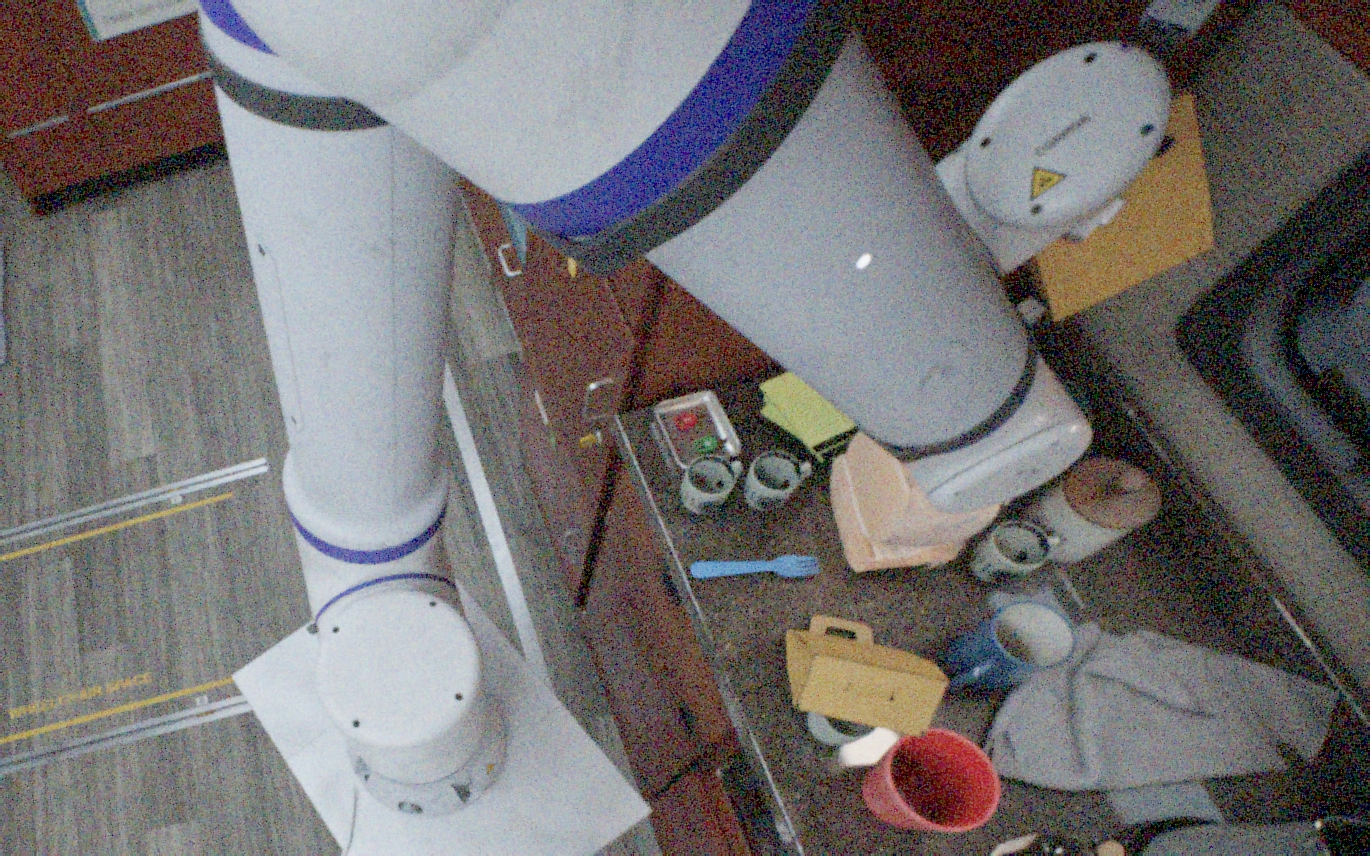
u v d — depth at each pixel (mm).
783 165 259
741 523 1000
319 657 672
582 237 271
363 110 326
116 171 2712
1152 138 445
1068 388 912
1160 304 871
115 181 2795
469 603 979
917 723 750
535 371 1593
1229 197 779
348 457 557
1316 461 758
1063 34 701
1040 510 903
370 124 333
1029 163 478
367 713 645
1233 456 838
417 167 363
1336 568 772
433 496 658
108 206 2798
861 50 259
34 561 2260
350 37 187
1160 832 781
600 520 1445
